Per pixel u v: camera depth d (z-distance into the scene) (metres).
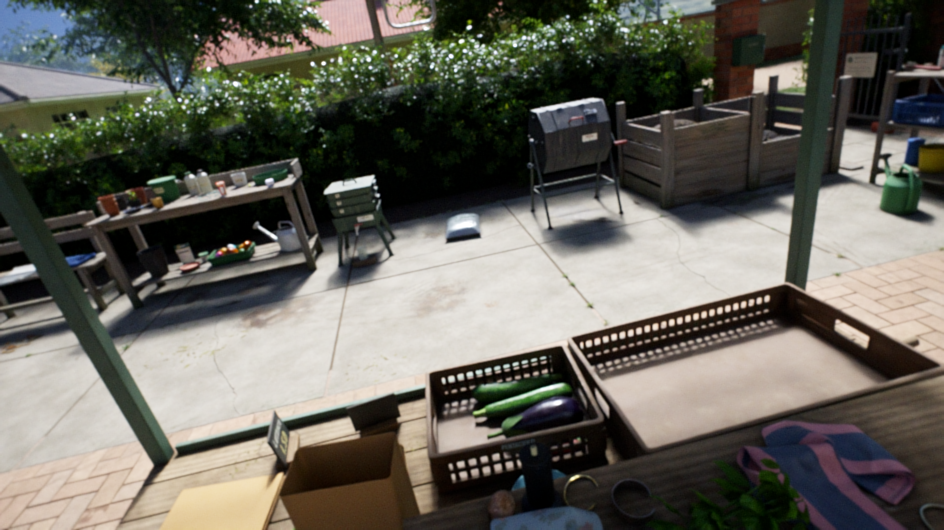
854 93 6.165
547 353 1.150
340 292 3.907
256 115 5.367
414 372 2.722
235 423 2.565
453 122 5.708
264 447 1.141
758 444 0.733
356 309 3.577
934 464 0.654
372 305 3.593
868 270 2.900
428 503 0.918
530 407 1.061
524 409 1.062
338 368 2.889
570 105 4.225
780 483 0.597
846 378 1.017
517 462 0.921
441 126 5.698
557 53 5.679
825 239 3.352
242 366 3.094
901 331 2.350
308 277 4.330
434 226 5.064
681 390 1.068
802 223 1.181
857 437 0.696
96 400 3.012
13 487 2.389
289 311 3.731
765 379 1.055
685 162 4.260
